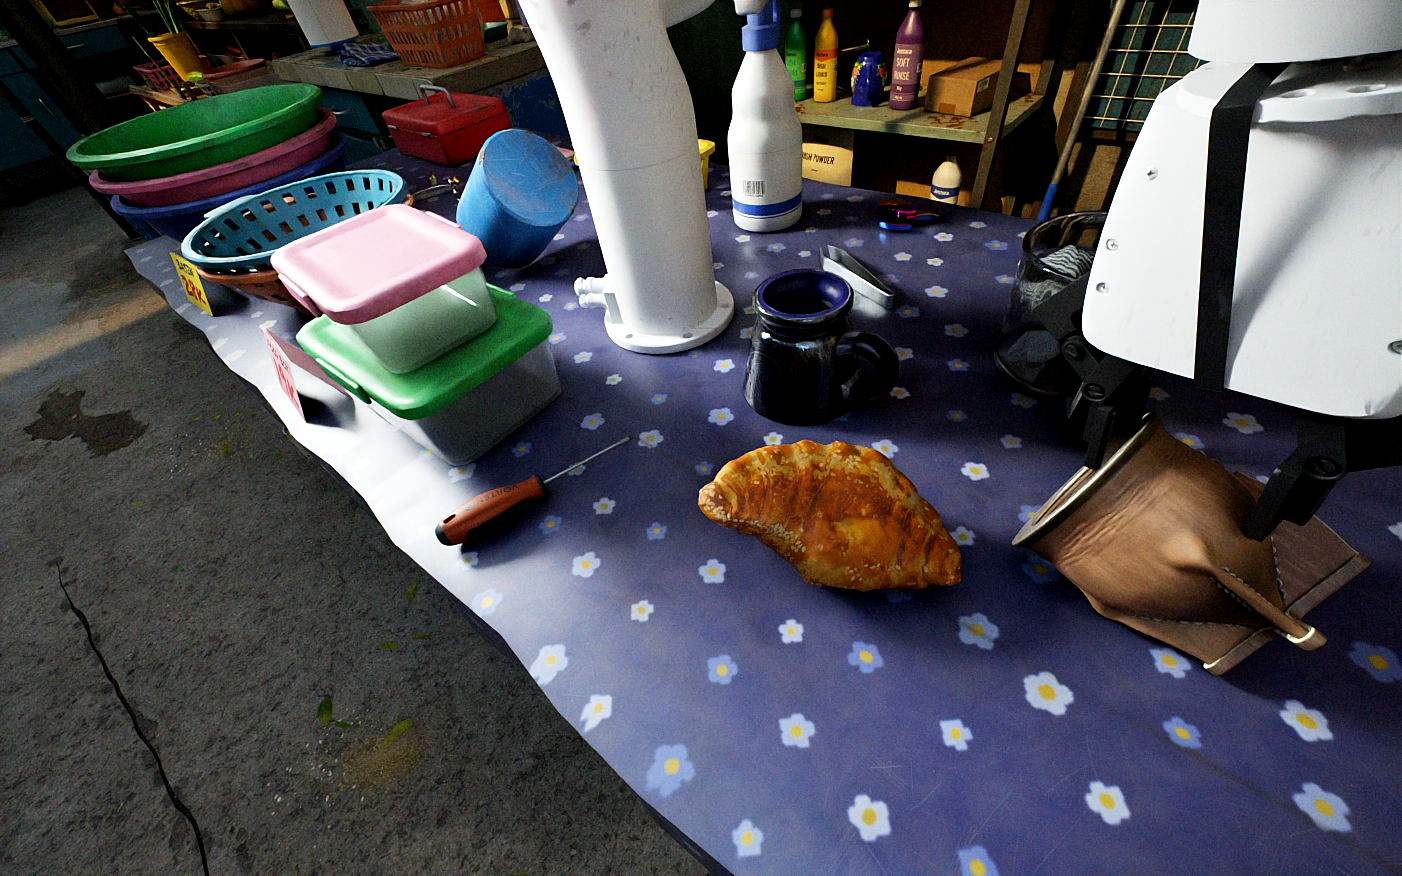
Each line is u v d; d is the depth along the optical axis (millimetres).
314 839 945
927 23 1616
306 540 1422
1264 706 254
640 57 350
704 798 256
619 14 329
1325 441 195
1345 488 325
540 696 1068
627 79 357
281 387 537
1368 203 150
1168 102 179
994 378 426
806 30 1824
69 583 1420
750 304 540
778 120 561
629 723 283
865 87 1610
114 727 1131
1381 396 171
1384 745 239
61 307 2650
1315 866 215
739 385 458
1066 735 256
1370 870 212
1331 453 195
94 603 1364
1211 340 197
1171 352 213
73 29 3847
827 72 1660
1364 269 158
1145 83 1377
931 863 230
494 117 964
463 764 999
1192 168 177
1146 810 233
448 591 360
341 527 1438
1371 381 171
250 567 1382
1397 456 185
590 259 649
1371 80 140
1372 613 276
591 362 506
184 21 2817
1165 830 228
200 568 1400
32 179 4557
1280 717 250
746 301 545
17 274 3044
